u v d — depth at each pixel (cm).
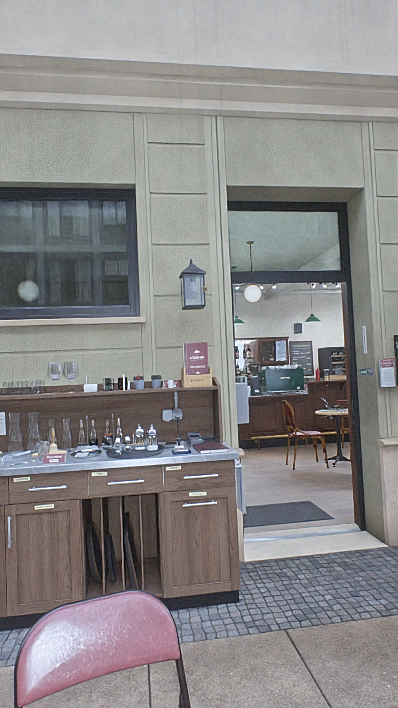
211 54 345.0
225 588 259.7
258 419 785.7
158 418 313.4
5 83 313.0
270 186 344.3
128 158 329.0
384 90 350.2
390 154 359.0
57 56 308.1
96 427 307.1
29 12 326.7
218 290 334.3
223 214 337.0
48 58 308.5
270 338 1012.5
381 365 346.0
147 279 327.7
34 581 245.8
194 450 274.6
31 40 326.0
